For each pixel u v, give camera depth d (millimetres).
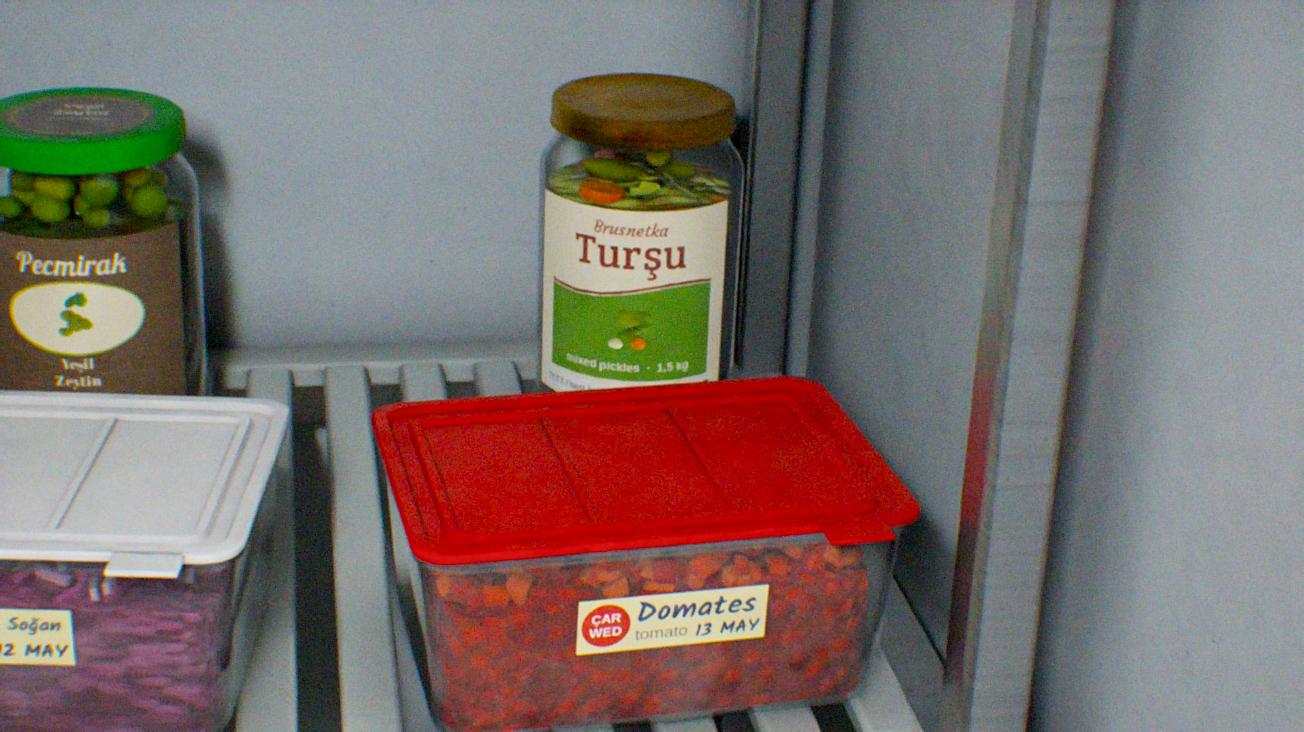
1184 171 705
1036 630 796
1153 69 728
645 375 1052
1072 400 811
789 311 1226
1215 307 684
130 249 966
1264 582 656
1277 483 645
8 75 1104
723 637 820
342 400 1113
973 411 779
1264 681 658
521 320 1202
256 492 812
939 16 964
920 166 999
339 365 1157
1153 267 732
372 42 1127
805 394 923
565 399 906
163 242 978
